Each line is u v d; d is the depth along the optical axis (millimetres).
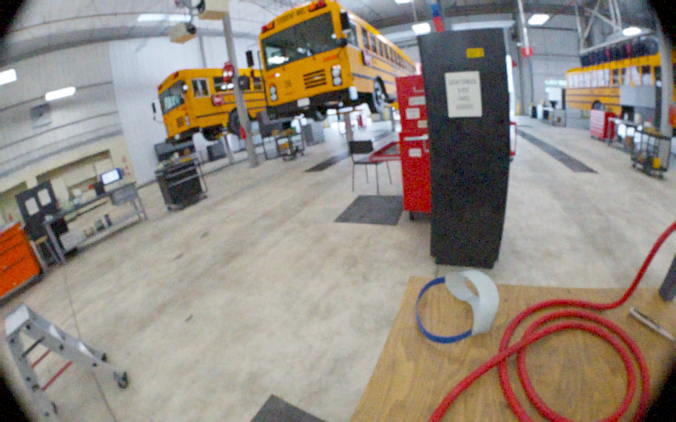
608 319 285
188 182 5026
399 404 301
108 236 4000
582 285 1217
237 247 2767
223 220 3716
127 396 954
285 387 1109
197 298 1925
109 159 8667
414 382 332
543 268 1517
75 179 7376
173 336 1493
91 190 7959
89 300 1919
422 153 2292
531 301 413
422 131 2204
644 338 200
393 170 4855
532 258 1661
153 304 1865
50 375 893
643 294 277
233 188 5729
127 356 1266
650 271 967
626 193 2116
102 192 3781
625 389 155
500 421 227
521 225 2149
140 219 4736
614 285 1071
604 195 2246
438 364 352
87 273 2538
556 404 209
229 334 1512
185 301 1893
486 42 1114
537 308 380
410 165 2398
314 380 1139
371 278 1909
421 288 543
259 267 2302
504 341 339
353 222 2913
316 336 1440
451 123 1428
